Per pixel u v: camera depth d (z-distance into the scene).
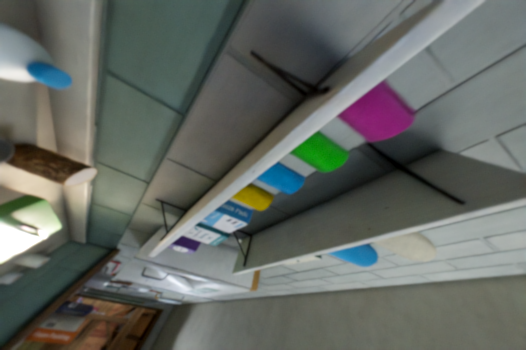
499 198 0.239
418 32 0.108
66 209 0.752
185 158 0.471
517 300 0.722
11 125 0.347
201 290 0.893
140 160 0.497
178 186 0.568
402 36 0.111
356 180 0.459
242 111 0.355
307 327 1.275
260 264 0.555
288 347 1.274
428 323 0.857
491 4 0.216
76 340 5.850
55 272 0.942
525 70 0.258
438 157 0.354
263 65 0.291
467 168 0.297
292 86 0.302
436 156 0.359
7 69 0.185
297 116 0.220
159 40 0.282
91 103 0.366
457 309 0.821
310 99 0.252
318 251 0.414
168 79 0.325
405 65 0.270
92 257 1.076
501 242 0.595
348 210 0.436
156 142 0.441
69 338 0.812
